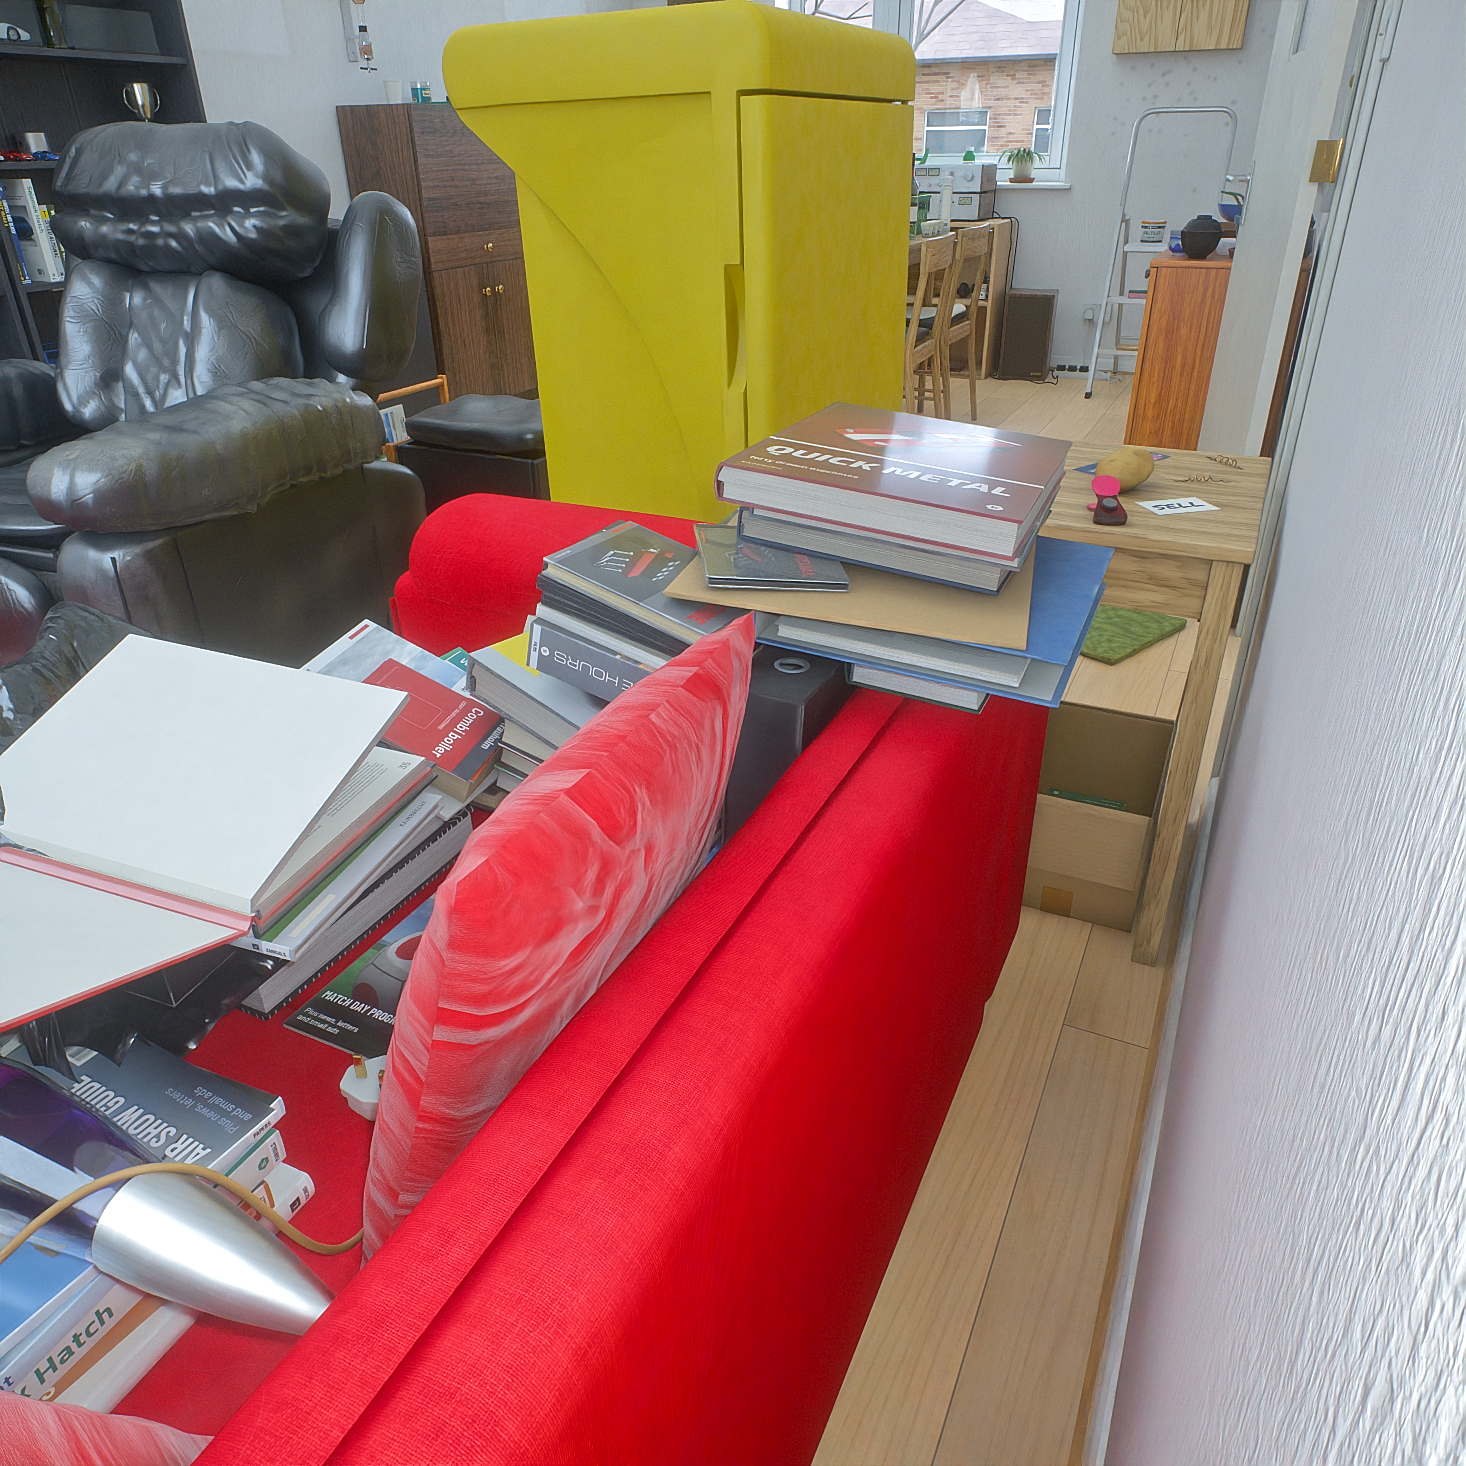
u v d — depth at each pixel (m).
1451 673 0.254
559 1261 0.482
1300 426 1.689
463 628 1.558
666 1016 0.626
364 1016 0.942
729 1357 0.649
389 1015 0.943
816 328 2.213
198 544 2.062
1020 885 1.513
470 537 1.514
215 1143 0.703
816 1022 0.678
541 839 0.560
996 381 5.634
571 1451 0.459
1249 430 2.488
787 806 0.802
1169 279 3.224
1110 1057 1.475
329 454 2.263
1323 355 1.394
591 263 2.165
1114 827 1.622
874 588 0.946
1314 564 0.763
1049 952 1.667
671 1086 0.570
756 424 2.121
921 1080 1.074
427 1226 0.495
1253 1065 0.479
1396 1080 0.223
